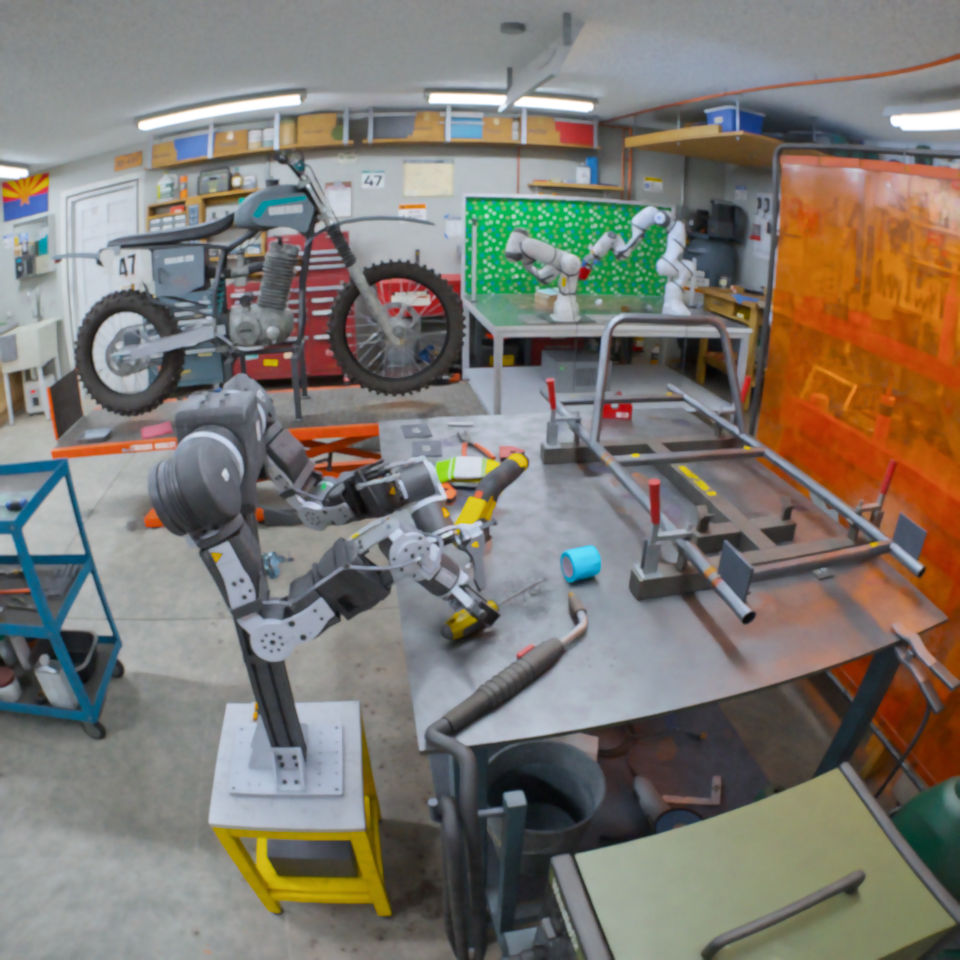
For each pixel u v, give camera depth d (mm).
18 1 1318
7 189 4013
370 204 5021
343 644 2233
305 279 2899
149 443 2713
